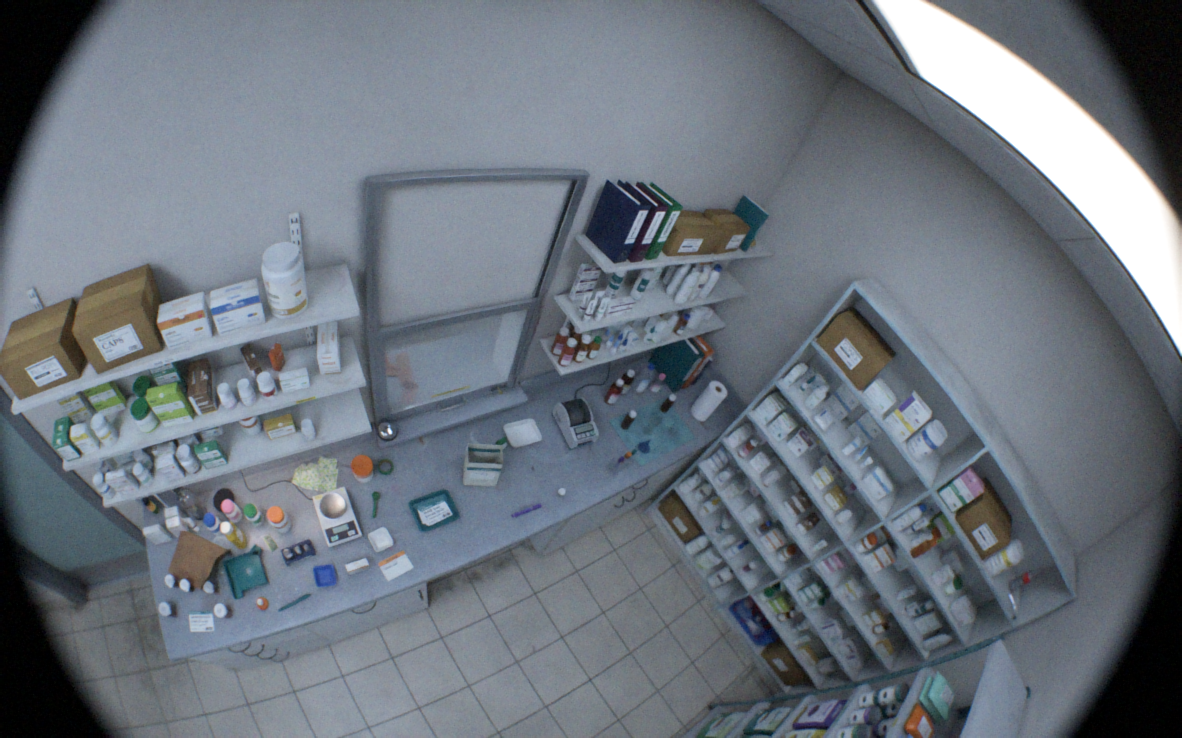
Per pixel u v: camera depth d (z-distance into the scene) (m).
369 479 1.487
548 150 1.112
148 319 0.569
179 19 0.339
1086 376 0.875
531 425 1.931
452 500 1.551
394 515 1.452
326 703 1.425
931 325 1.444
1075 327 0.897
